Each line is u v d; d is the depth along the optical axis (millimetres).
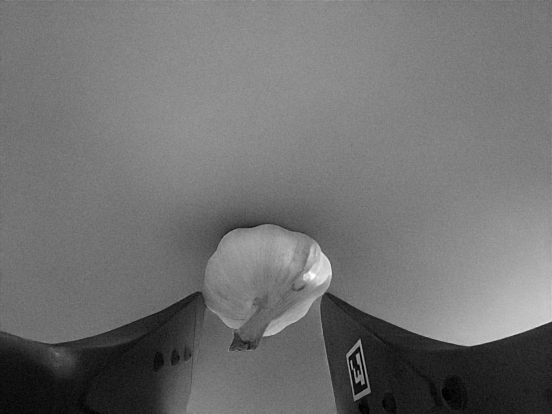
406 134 130
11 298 181
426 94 122
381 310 182
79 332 195
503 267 165
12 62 119
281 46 115
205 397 229
